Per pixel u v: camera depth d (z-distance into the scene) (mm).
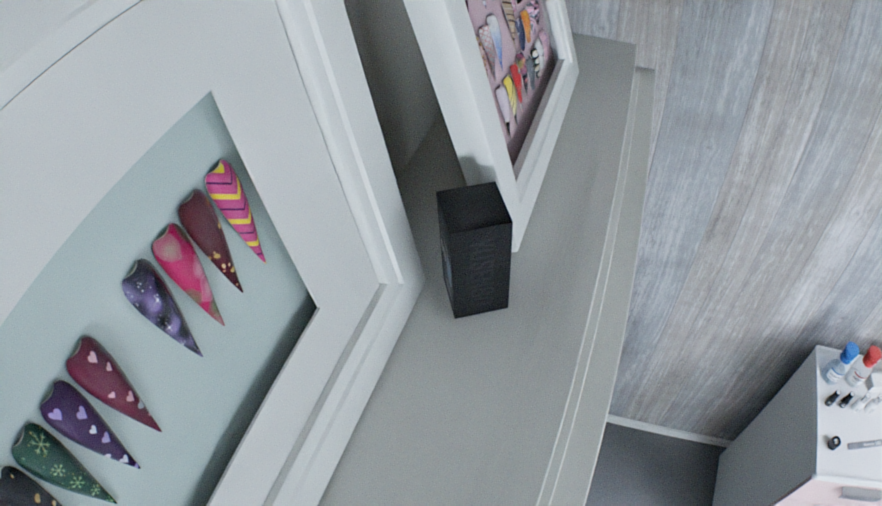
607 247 431
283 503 236
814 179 940
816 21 713
